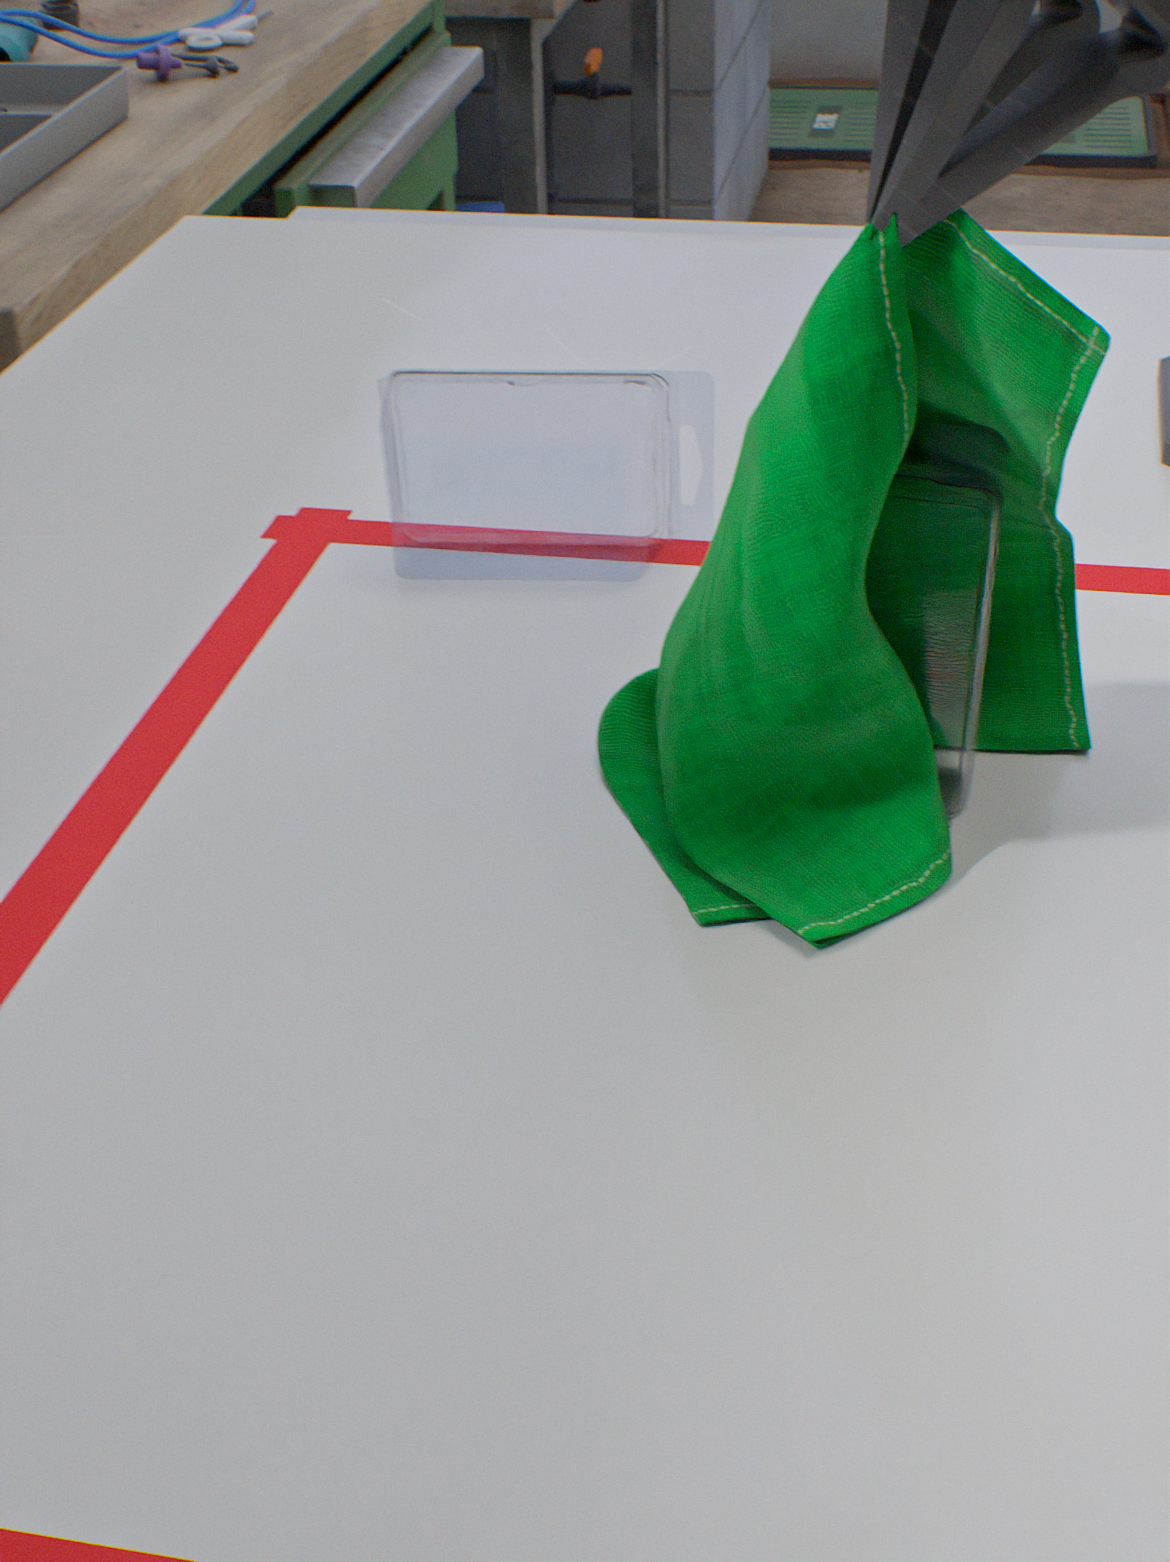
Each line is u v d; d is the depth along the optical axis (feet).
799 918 1.848
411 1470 1.378
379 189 5.060
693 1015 1.766
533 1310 1.493
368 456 2.761
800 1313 1.483
